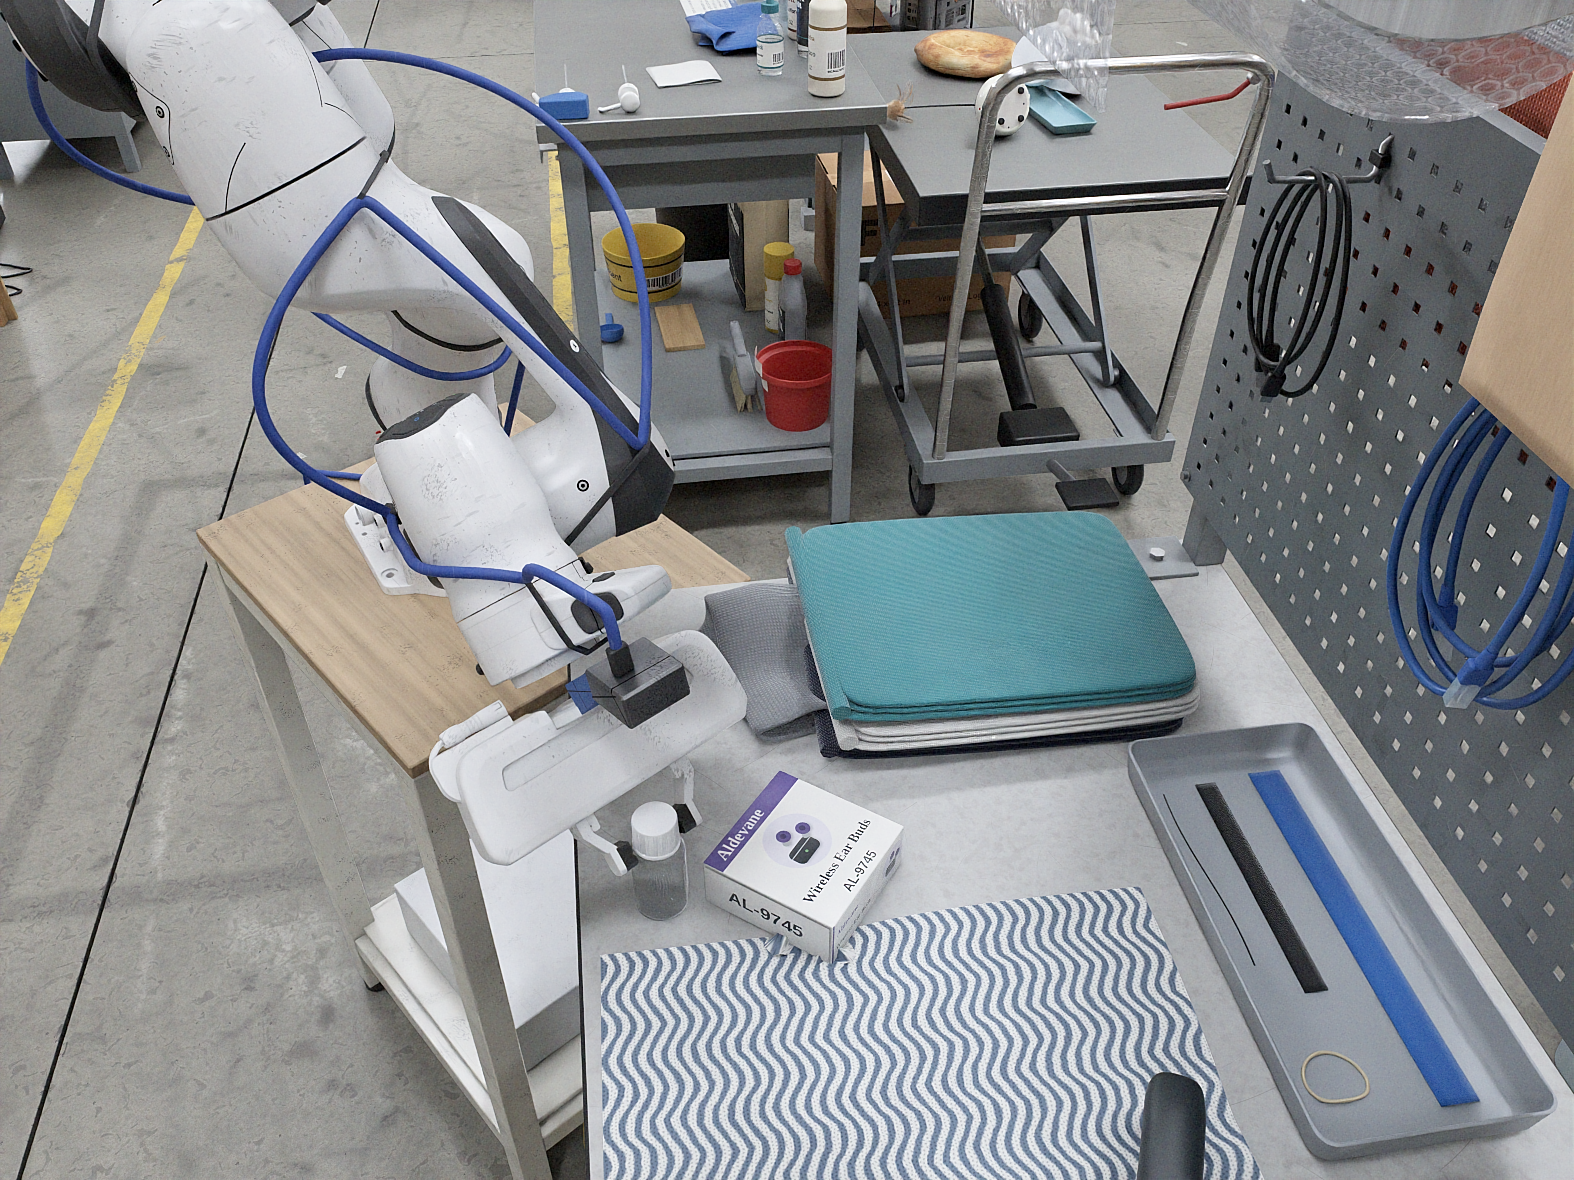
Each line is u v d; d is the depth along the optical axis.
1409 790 0.844
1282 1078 0.767
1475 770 0.774
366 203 0.754
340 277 0.772
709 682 0.860
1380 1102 0.773
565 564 0.808
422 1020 1.682
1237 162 2.167
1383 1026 0.812
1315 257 0.812
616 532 0.906
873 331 3.067
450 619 1.243
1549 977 0.727
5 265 3.690
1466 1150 0.754
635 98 2.089
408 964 1.733
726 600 1.076
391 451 0.789
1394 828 0.940
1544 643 0.658
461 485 0.781
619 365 2.862
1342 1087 0.780
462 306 0.816
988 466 2.589
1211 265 2.321
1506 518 0.725
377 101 0.976
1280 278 0.884
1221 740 0.978
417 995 1.697
